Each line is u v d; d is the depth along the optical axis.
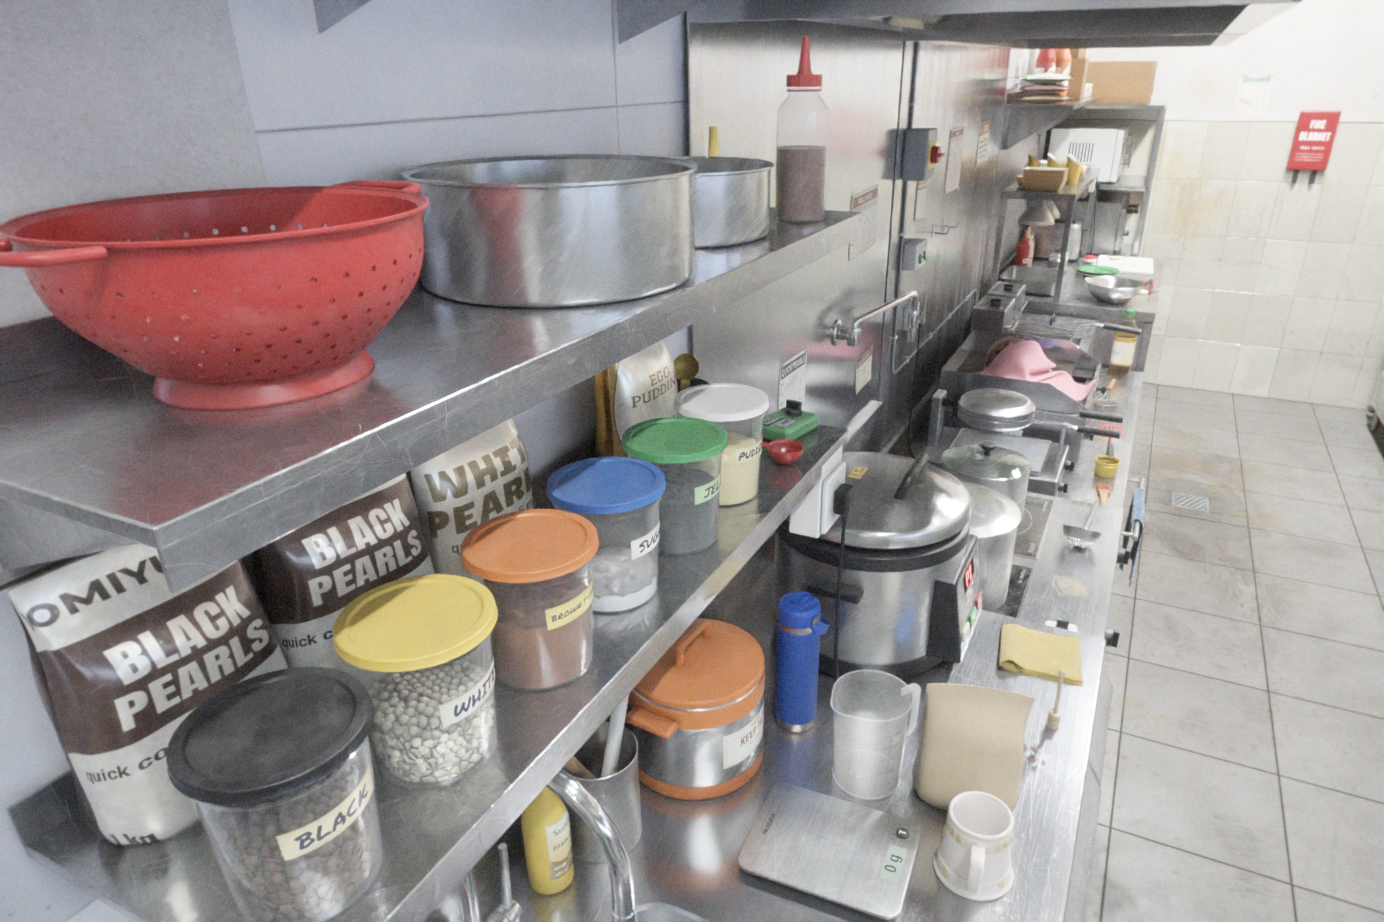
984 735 1.213
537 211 0.700
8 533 0.566
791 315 1.826
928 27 2.092
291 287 0.471
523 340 0.651
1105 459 2.826
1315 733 2.588
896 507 1.460
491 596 0.689
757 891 1.160
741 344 1.622
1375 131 4.524
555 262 0.717
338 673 0.602
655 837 1.243
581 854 1.202
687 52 1.296
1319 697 2.735
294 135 0.744
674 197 0.760
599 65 1.111
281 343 0.493
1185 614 3.154
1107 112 5.012
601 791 1.151
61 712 0.575
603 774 1.209
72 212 0.553
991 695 1.217
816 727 1.448
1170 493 4.046
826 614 1.507
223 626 0.641
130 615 0.593
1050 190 3.718
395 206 0.613
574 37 1.056
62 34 0.579
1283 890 2.097
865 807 1.267
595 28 1.090
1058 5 1.053
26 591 0.549
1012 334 3.289
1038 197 3.708
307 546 0.710
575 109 1.084
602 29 1.103
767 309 1.704
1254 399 5.171
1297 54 4.546
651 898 1.152
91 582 0.581
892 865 1.174
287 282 0.469
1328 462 4.345
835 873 1.163
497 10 0.933
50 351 0.589
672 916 1.146
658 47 1.224
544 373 0.625
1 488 0.437
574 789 0.831
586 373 0.673
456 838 0.635
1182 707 2.698
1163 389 5.346
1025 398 2.651
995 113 3.461
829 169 1.876
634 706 1.282
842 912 1.130
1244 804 2.342
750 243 1.004
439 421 0.537
